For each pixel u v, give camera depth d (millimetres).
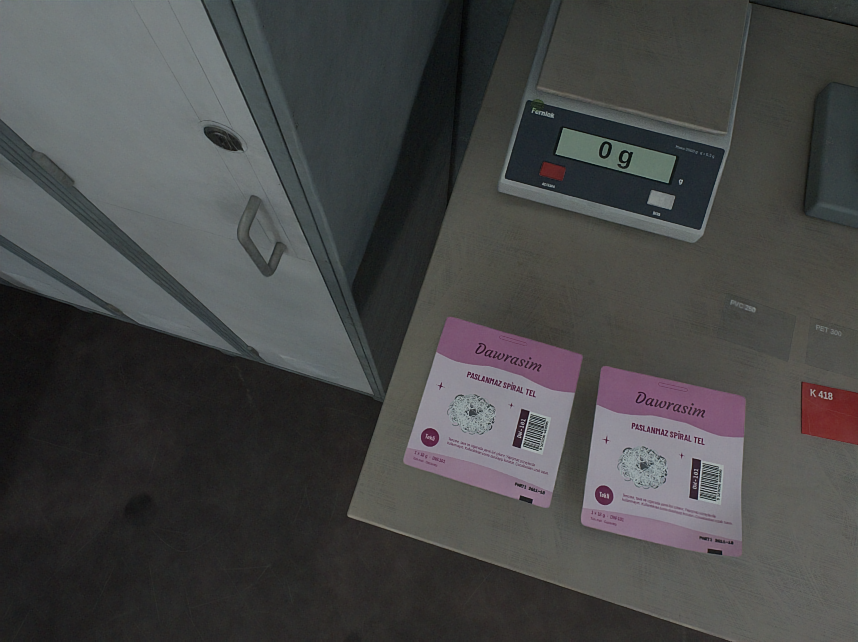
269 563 1329
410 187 832
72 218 702
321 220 483
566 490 521
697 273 588
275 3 295
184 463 1398
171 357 1481
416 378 553
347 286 629
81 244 810
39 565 1326
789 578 499
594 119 576
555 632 1287
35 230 814
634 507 479
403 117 658
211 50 316
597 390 550
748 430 539
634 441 496
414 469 527
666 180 570
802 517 515
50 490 1377
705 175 567
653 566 502
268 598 1306
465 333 525
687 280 586
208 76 340
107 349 1487
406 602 1305
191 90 360
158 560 1330
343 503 1371
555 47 586
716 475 487
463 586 1316
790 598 494
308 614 1297
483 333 525
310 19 341
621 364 558
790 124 646
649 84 572
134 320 1333
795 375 556
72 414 1434
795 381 554
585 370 556
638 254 595
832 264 592
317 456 1405
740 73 592
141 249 739
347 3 391
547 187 582
